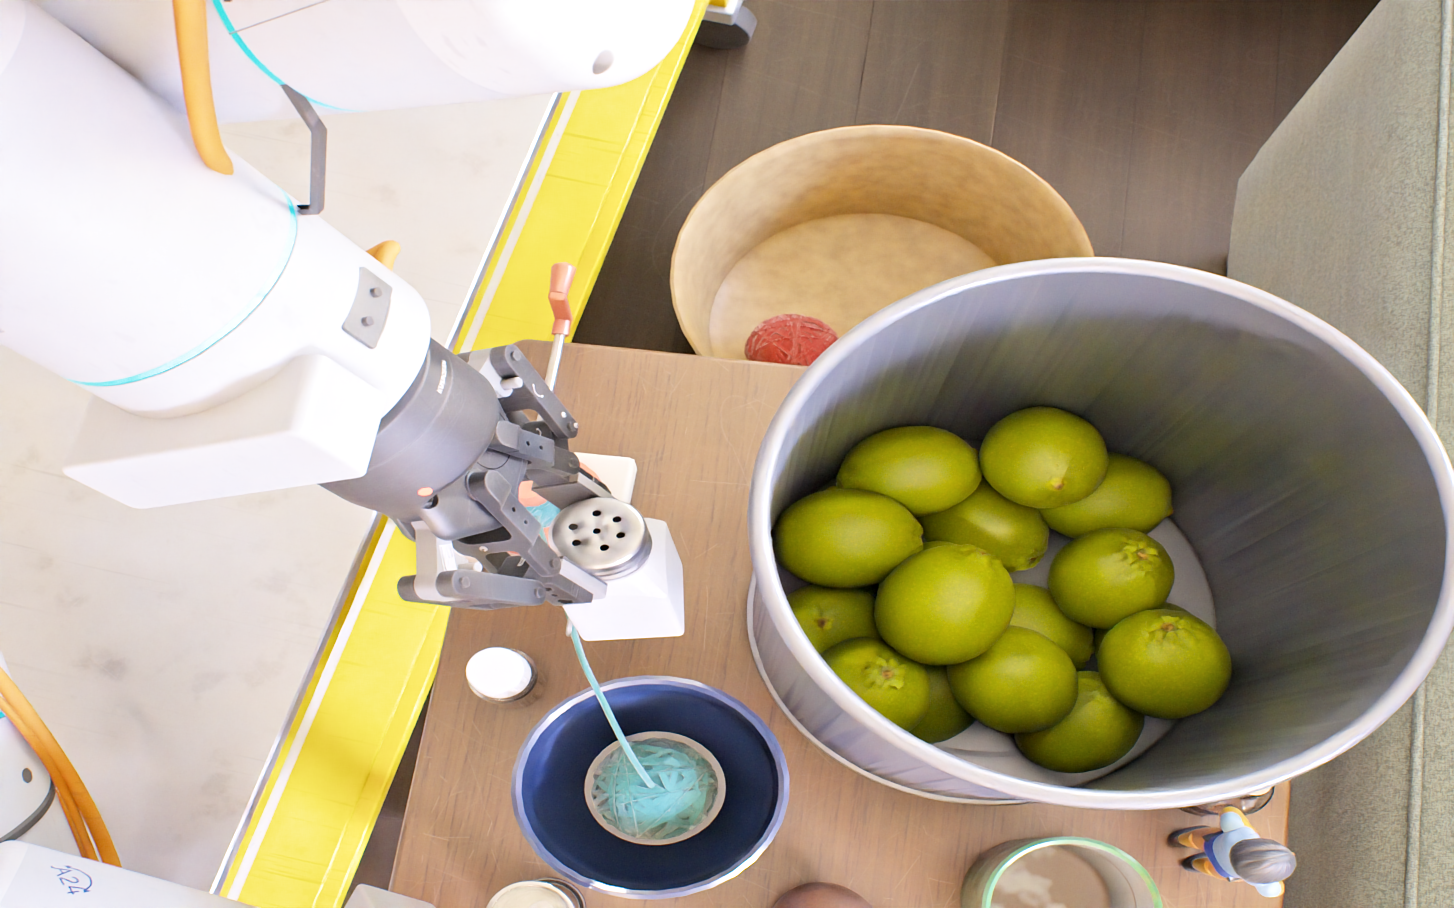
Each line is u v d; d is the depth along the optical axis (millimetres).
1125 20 1691
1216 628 948
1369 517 724
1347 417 706
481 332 1354
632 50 463
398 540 1302
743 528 970
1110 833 919
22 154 450
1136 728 875
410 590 634
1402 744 909
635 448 984
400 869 912
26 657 941
